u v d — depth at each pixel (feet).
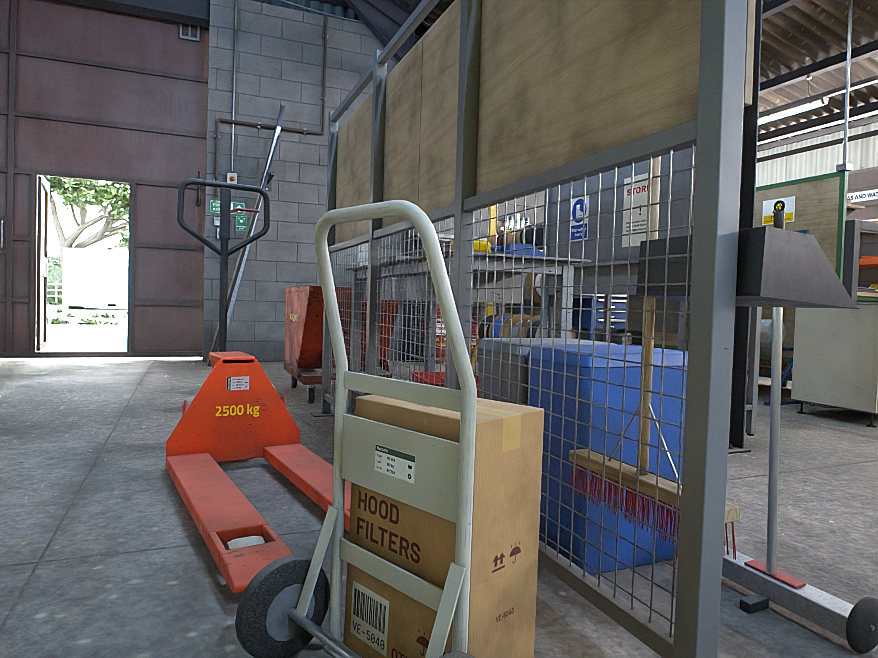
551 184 4.540
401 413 3.553
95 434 9.688
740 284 3.119
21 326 19.572
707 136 3.108
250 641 3.579
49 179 118.502
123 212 122.343
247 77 20.967
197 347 21.729
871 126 23.467
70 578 4.767
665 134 3.422
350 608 3.891
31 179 19.410
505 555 3.338
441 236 21.782
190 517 6.194
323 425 10.970
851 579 5.157
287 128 21.361
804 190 15.550
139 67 20.599
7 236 19.220
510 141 5.374
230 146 20.849
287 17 21.407
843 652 4.026
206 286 20.740
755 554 5.658
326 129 22.127
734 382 10.054
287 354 14.878
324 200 22.212
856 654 4.004
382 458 3.535
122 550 5.332
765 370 17.180
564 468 5.239
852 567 5.405
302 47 21.659
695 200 3.178
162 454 8.612
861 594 4.879
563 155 4.602
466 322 6.030
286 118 21.549
